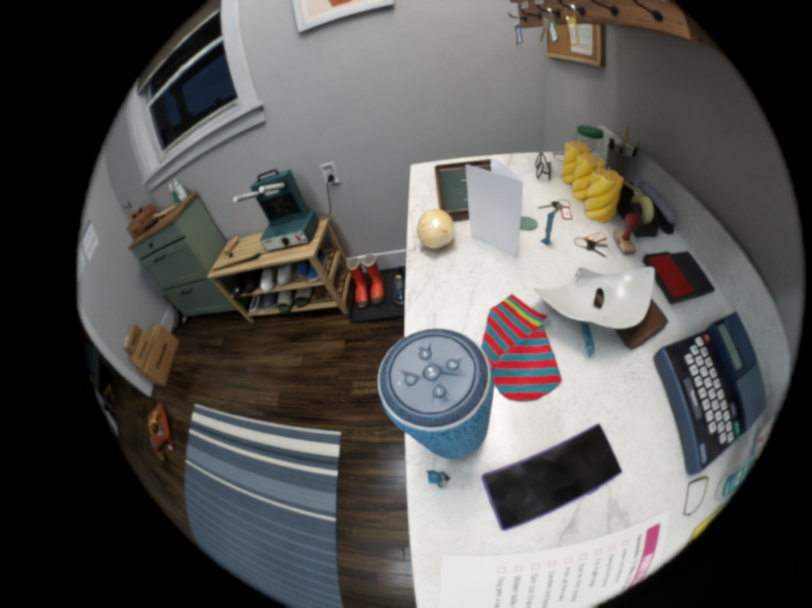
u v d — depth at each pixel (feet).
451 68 3.113
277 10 1.920
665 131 1.405
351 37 2.599
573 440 0.812
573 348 1.101
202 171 3.622
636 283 1.113
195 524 1.728
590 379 0.990
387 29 2.584
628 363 0.997
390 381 0.501
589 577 0.389
